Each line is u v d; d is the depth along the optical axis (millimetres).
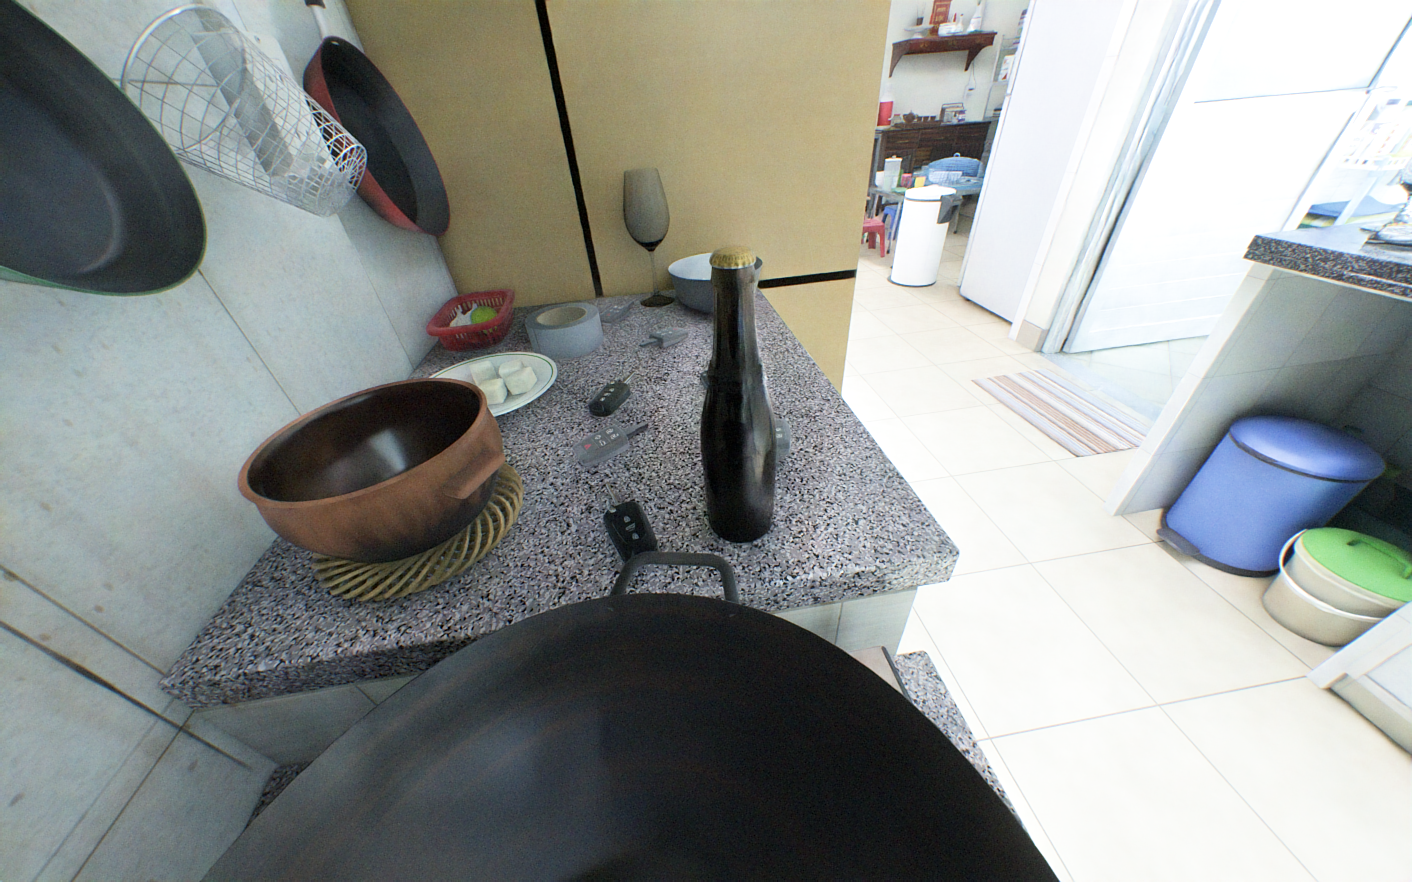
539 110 792
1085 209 2007
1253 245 1004
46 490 287
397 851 216
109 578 313
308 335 523
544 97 783
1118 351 2326
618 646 266
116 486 324
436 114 776
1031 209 2368
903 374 2285
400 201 706
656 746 258
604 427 557
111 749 301
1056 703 1041
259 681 341
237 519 409
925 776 200
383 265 692
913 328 2715
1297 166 1933
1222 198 1968
